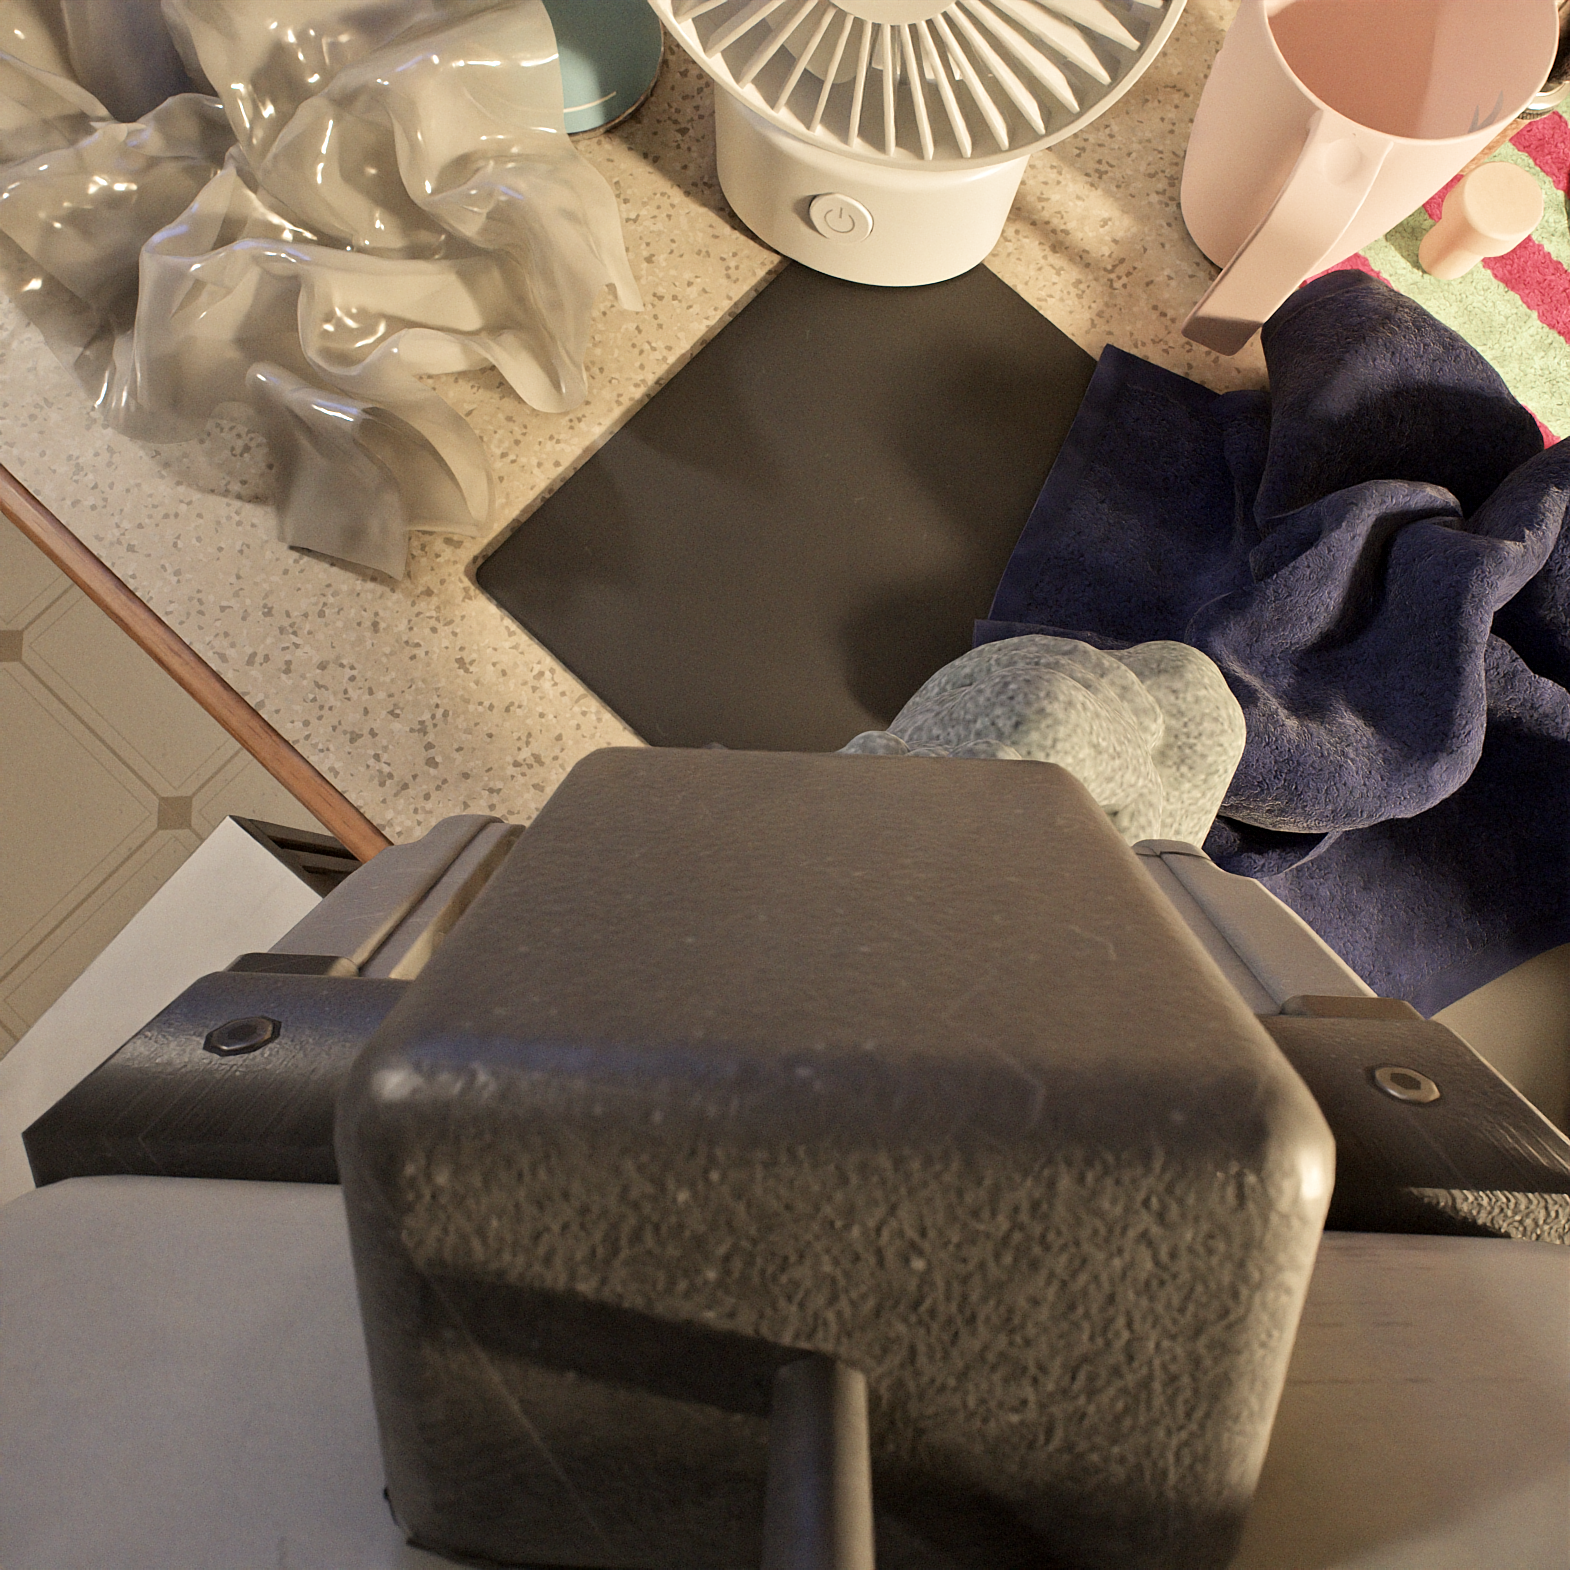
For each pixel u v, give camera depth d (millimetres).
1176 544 338
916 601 338
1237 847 305
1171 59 375
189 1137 59
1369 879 324
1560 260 364
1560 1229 57
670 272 354
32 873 1202
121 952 474
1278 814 280
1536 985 327
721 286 354
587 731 329
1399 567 280
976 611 338
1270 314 322
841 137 292
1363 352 309
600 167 359
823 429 346
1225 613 293
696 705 330
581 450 343
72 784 1219
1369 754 276
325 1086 63
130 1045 67
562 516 337
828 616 336
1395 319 311
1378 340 309
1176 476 344
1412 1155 60
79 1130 59
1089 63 244
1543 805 314
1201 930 102
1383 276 361
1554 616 300
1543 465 280
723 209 359
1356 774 272
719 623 334
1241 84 297
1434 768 271
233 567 333
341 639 330
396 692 328
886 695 333
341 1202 53
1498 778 322
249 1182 56
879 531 341
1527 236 365
